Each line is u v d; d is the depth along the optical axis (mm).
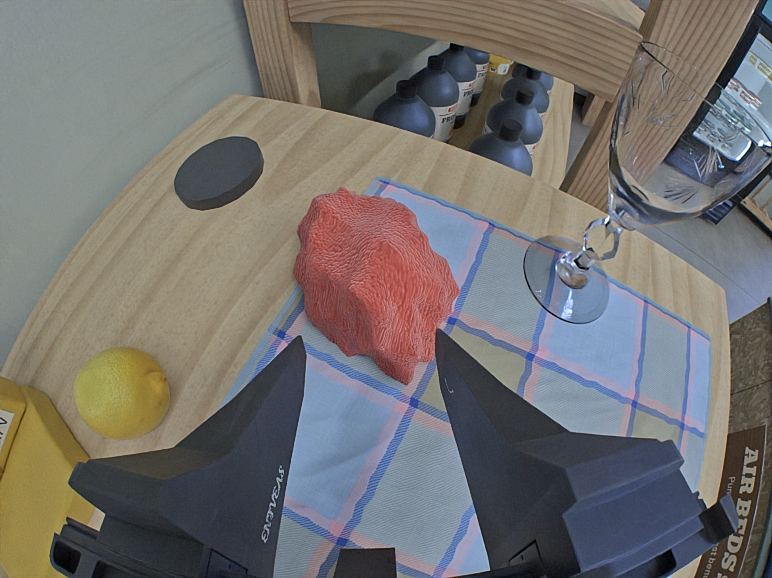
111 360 120
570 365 173
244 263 200
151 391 128
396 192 229
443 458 150
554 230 220
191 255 203
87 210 223
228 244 207
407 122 424
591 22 146
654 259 213
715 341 179
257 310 186
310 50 298
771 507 365
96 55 154
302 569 120
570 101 790
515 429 66
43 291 198
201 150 239
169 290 190
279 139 260
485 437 73
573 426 156
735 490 555
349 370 170
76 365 160
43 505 89
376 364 172
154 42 199
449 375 97
